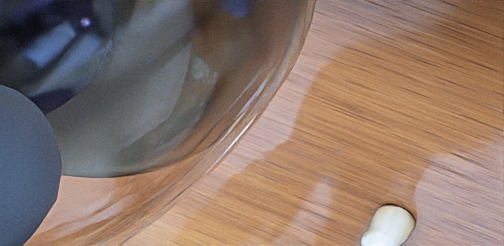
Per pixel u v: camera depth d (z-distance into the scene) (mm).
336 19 257
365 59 261
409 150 274
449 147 269
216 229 324
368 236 288
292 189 300
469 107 258
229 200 314
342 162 286
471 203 278
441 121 264
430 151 272
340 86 270
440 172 275
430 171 276
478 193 275
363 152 281
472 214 280
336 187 293
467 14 242
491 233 282
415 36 251
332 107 275
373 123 273
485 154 266
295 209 305
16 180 83
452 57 251
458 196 278
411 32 251
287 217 309
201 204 320
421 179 279
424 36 250
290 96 278
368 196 291
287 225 311
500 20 240
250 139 294
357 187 290
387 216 287
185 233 331
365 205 293
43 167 84
